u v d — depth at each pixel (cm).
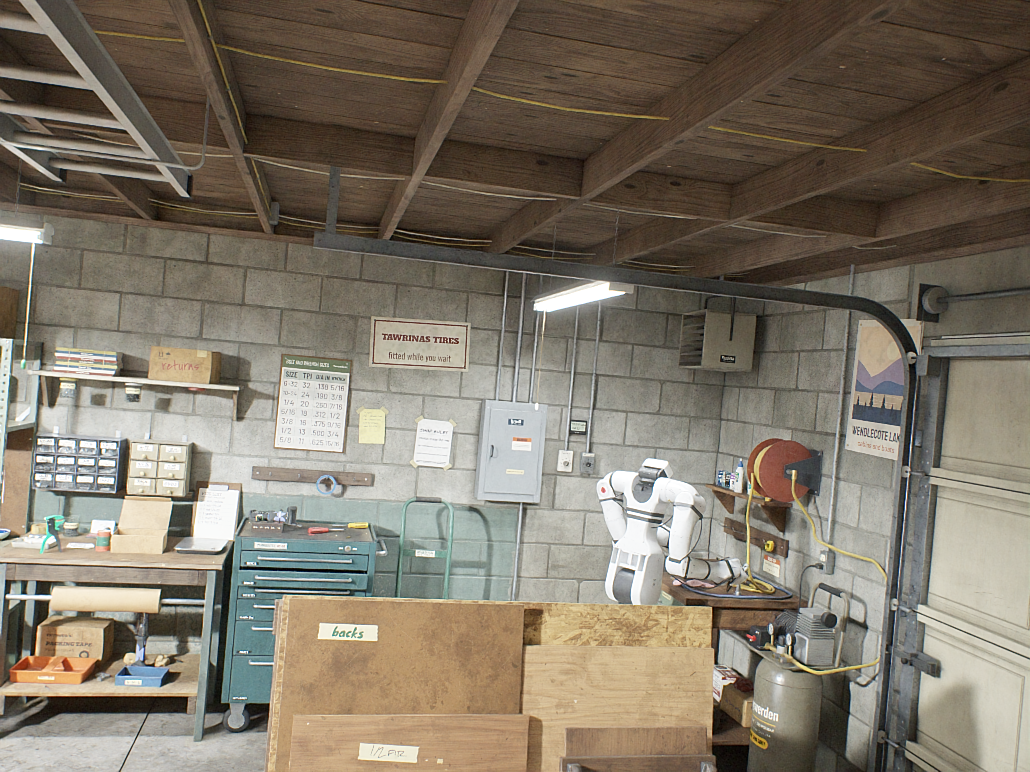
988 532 306.3
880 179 301.0
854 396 392.6
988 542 305.9
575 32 198.9
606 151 284.1
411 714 217.1
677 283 320.9
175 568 400.7
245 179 328.0
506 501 493.2
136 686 405.3
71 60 153.1
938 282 345.3
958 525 320.6
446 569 457.1
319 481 461.3
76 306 440.4
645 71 219.0
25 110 200.8
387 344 475.5
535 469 483.5
